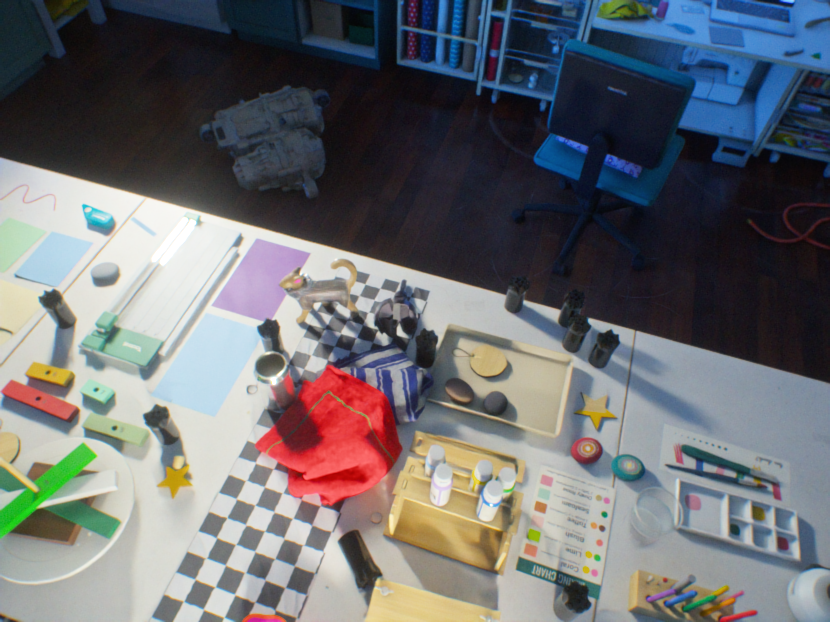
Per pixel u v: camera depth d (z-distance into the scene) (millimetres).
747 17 2348
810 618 970
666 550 1063
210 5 3404
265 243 1452
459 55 3167
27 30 3102
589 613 999
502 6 2884
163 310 1312
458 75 3199
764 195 2911
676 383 1264
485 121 3172
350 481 1085
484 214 2769
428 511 1083
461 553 1043
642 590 983
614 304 2490
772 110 2849
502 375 1256
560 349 1303
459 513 1014
